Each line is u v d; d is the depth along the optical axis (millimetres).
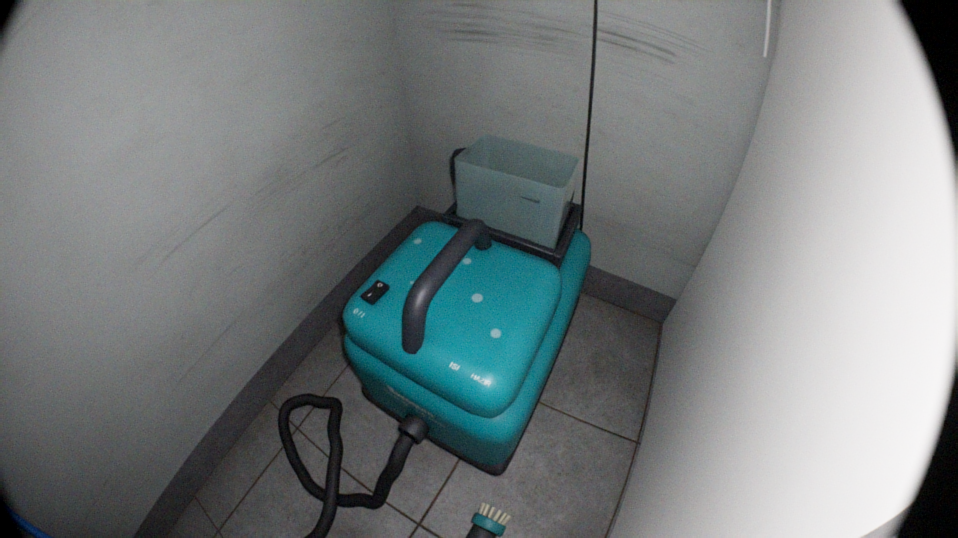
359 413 570
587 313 709
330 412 538
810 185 170
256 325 513
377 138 651
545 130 559
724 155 389
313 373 630
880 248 66
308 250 584
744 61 280
